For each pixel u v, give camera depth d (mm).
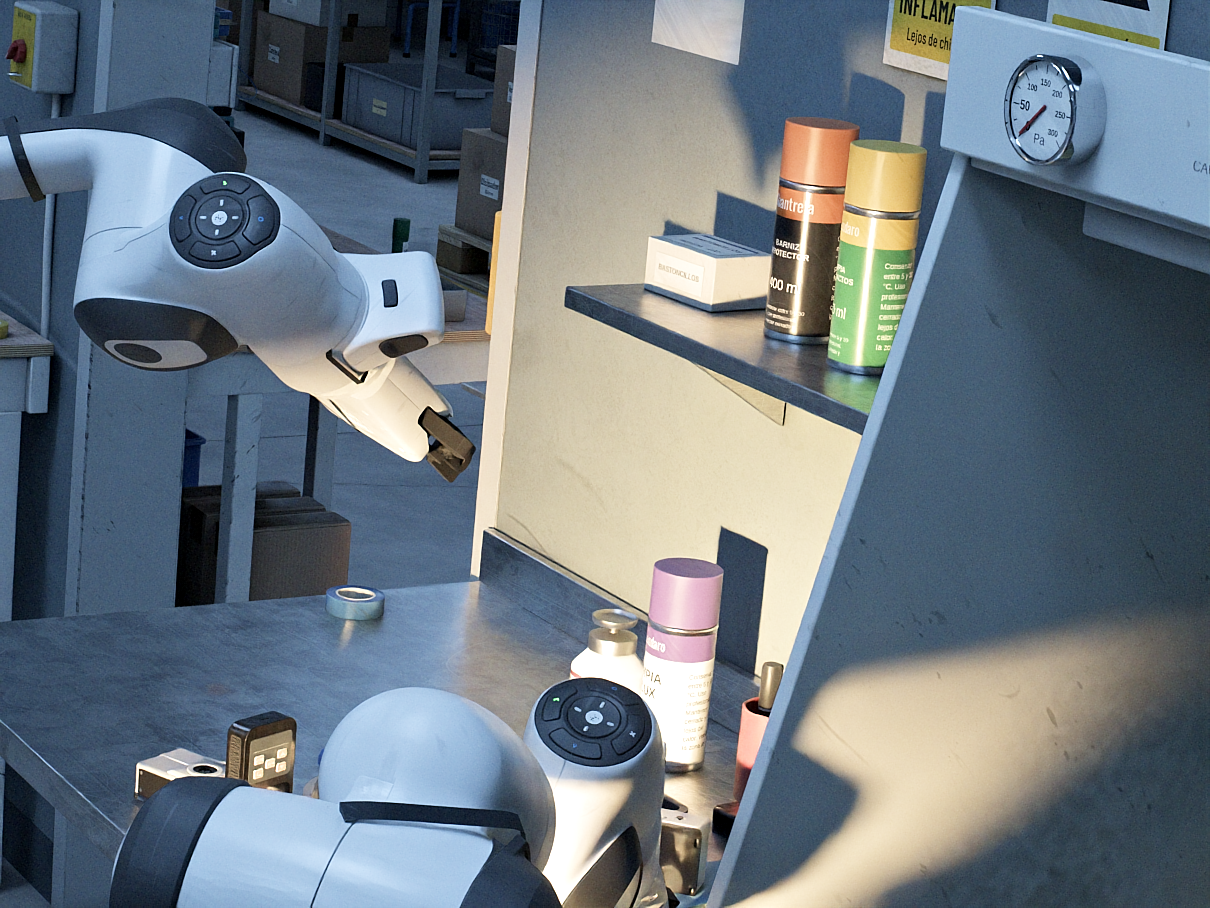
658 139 3160
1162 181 1780
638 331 2786
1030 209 1984
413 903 1398
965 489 2002
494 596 3394
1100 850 2140
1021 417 2016
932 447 1979
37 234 4540
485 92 11114
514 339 3404
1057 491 2047
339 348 2073
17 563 4637
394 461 7267
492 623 3300
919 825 2041
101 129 2089
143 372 4428
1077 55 1839
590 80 3265
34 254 4551
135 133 2073
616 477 3237
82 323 2048
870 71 2865
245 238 1981
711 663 2910
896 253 2630
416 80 11599
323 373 2086
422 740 1493
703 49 3084
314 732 2916
